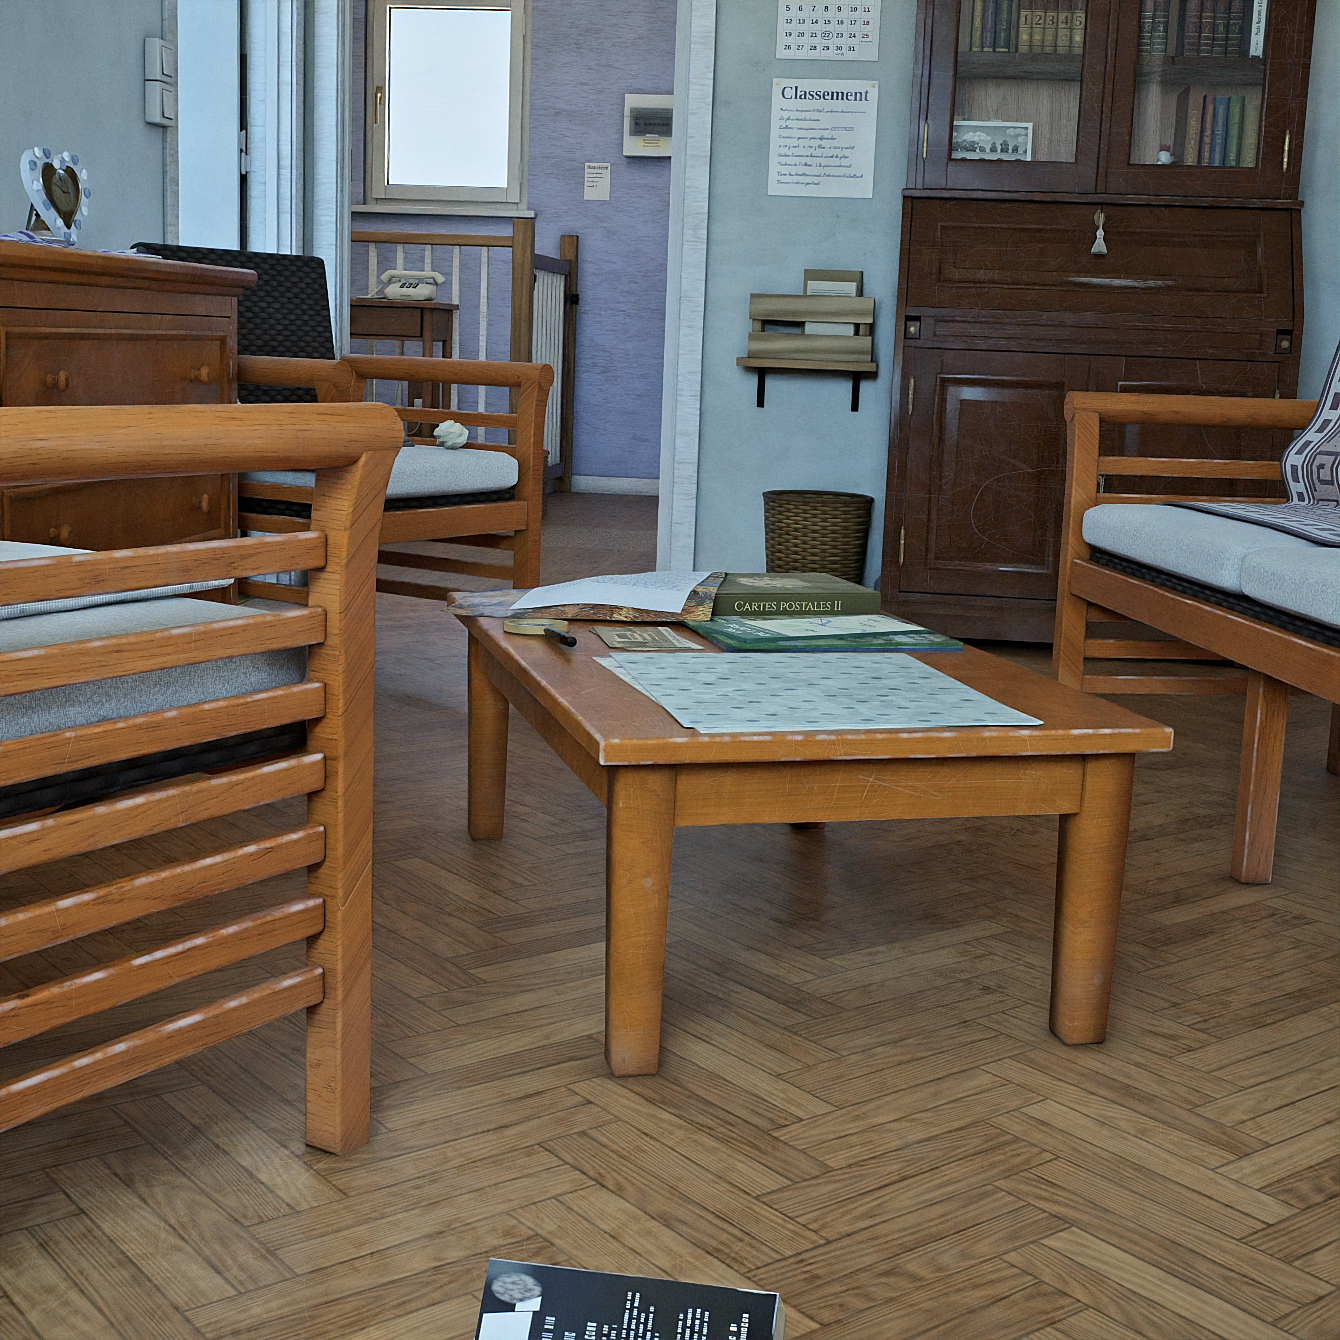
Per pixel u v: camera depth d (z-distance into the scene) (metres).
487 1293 1.084
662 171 7.604
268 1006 1.421
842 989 1.928
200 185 4.426
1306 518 2.554
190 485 2.816
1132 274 3.986
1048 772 1.737
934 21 4.034
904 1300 1.304
